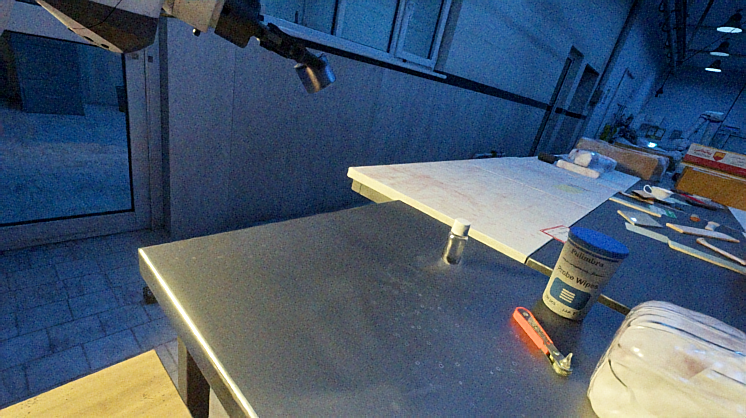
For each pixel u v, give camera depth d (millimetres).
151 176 1888
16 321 1273
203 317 386
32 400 290
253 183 2241
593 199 1475
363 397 338
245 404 305
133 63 1640
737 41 9231
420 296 519
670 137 13884
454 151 4062
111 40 380
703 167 2882
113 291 1514
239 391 315
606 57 7203
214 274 459
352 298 477
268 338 379
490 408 359
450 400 357
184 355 537
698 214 1711
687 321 364
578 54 6115
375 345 405
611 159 2530
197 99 1785
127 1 368
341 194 2917
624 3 6532
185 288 422
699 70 13105
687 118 13530
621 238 1033
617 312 608
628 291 699
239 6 493
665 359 336
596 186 1805
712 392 308
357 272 541
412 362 394
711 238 1295
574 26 5170
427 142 3554
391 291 514
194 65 1710
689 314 378
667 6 3581
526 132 5578
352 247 612
